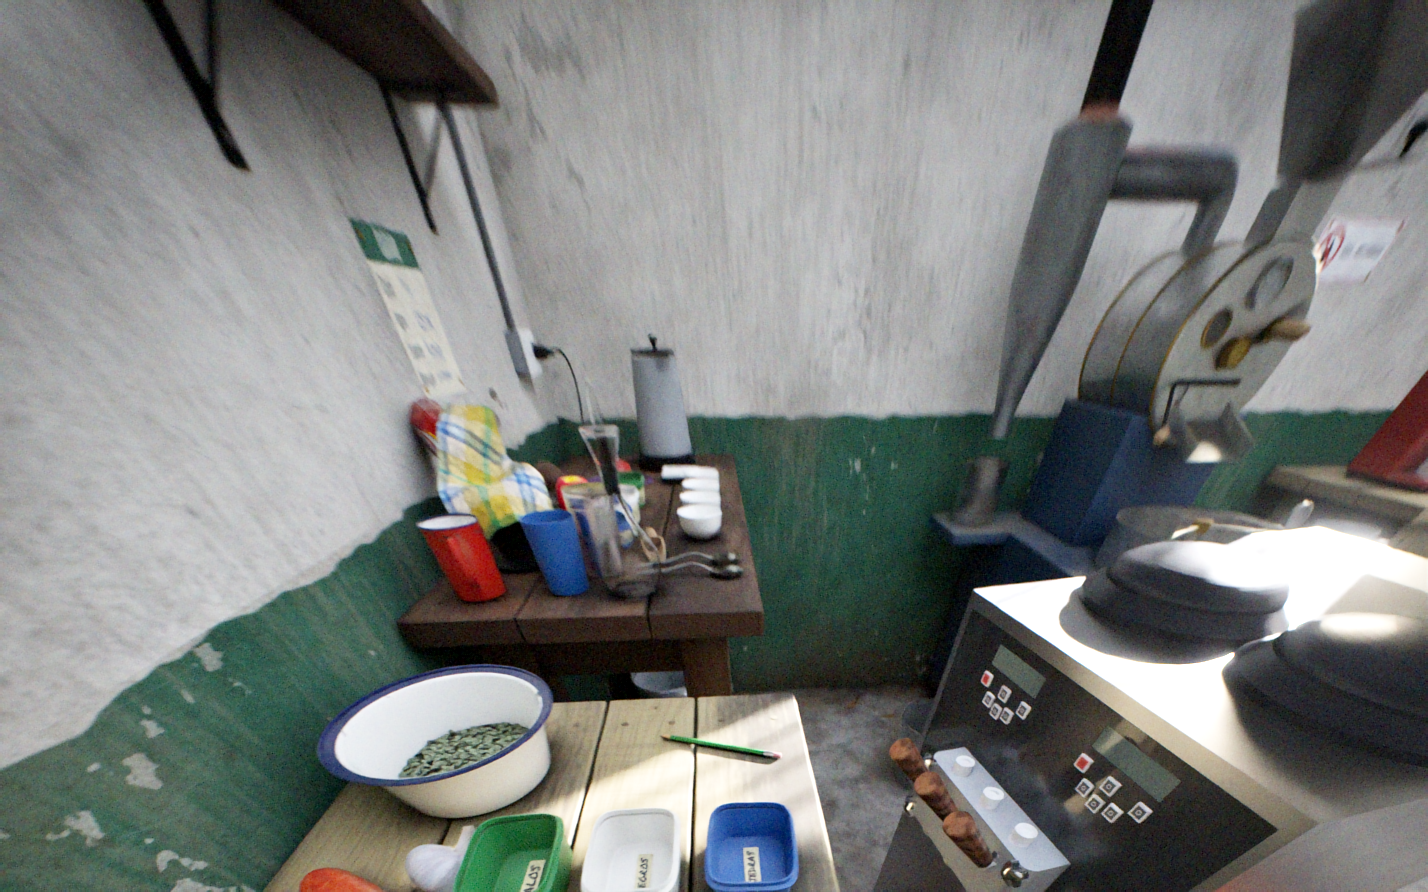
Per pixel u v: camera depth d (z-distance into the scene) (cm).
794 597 179.8
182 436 39.1
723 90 95.1
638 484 94.4
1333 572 59.5
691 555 78.8
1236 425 106.3
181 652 38.0
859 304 120.2
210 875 39.0
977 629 64.4
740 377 129.3
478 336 90.7
